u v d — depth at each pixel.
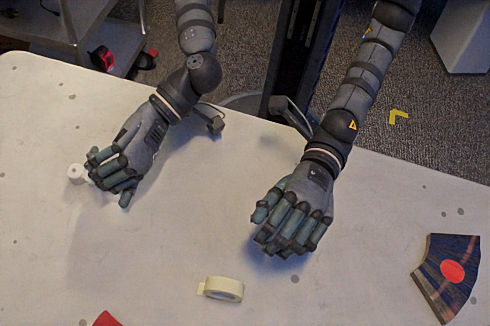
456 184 0.708
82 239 0.636
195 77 0.628
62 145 0.730
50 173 0.698
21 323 0.557
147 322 0.571
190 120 0.768
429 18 2.101
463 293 0.577
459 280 0.592
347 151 0.620
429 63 1.909
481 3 1.550
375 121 1.703
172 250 0.633
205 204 0.678
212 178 0.704
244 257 0.630
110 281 0.602
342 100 0.656
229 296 0.579
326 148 0.601
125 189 0.644
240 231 0.654
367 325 0.572
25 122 0.754
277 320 0.577
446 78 1.860
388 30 0.709
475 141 1.662
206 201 0.681
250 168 0.717
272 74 1.204
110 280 0.603
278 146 0.743
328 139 0.607
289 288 0.605
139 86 0.809
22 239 0.630
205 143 0.742
